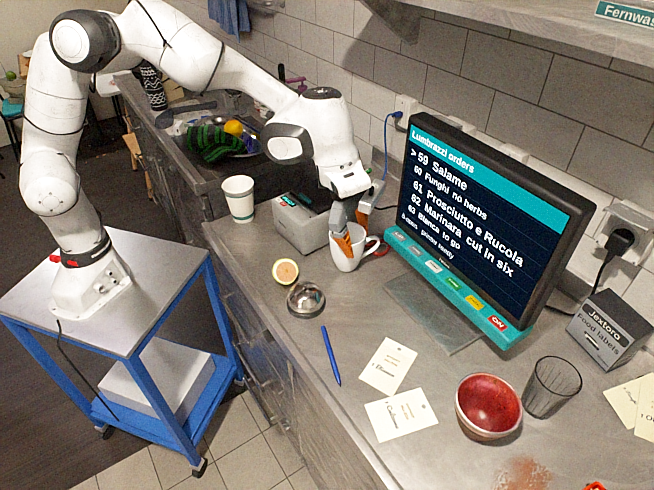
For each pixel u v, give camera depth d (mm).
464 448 636
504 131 881
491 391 651
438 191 737
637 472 596
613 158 707
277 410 1320
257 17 1641
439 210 753
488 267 691
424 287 885
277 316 846
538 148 828
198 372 1382
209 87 747
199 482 1398
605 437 640
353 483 827
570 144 766
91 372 1732
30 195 753
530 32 502
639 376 714
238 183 1078
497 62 830
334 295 889
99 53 653
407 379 732
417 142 739
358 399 704
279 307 865
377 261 970
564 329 810
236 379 1604
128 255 1141
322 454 980
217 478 1409
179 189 1607
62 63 660
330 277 931
